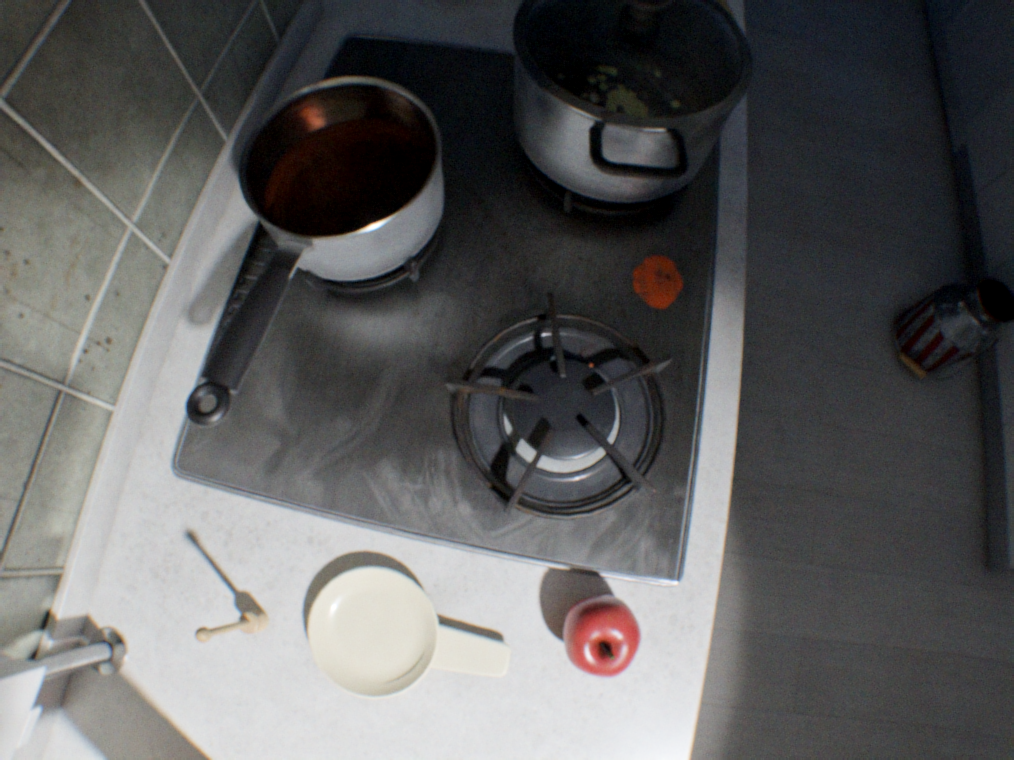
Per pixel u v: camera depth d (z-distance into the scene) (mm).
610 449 471
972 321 1251
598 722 449
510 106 633
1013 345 1303
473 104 633
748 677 1227
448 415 522
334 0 702
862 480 1377
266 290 400
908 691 1211
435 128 465
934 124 1772
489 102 635
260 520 495
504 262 570
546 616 477
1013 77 1423
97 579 470
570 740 444
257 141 469
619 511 499
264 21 583
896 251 1595
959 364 1485
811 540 1329
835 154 1702
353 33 671
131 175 445
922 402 1446
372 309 552
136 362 496
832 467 1387
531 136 518
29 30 317
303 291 556
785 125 1729
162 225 506
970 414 1439
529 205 592
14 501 376
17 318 356
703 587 487
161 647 455
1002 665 1230
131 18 395
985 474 1385
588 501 495
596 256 575
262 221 434
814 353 1482
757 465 1386
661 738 445
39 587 411
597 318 554
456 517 494
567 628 433
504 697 455
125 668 447
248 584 477
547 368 509
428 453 511
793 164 1679
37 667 296
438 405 524
